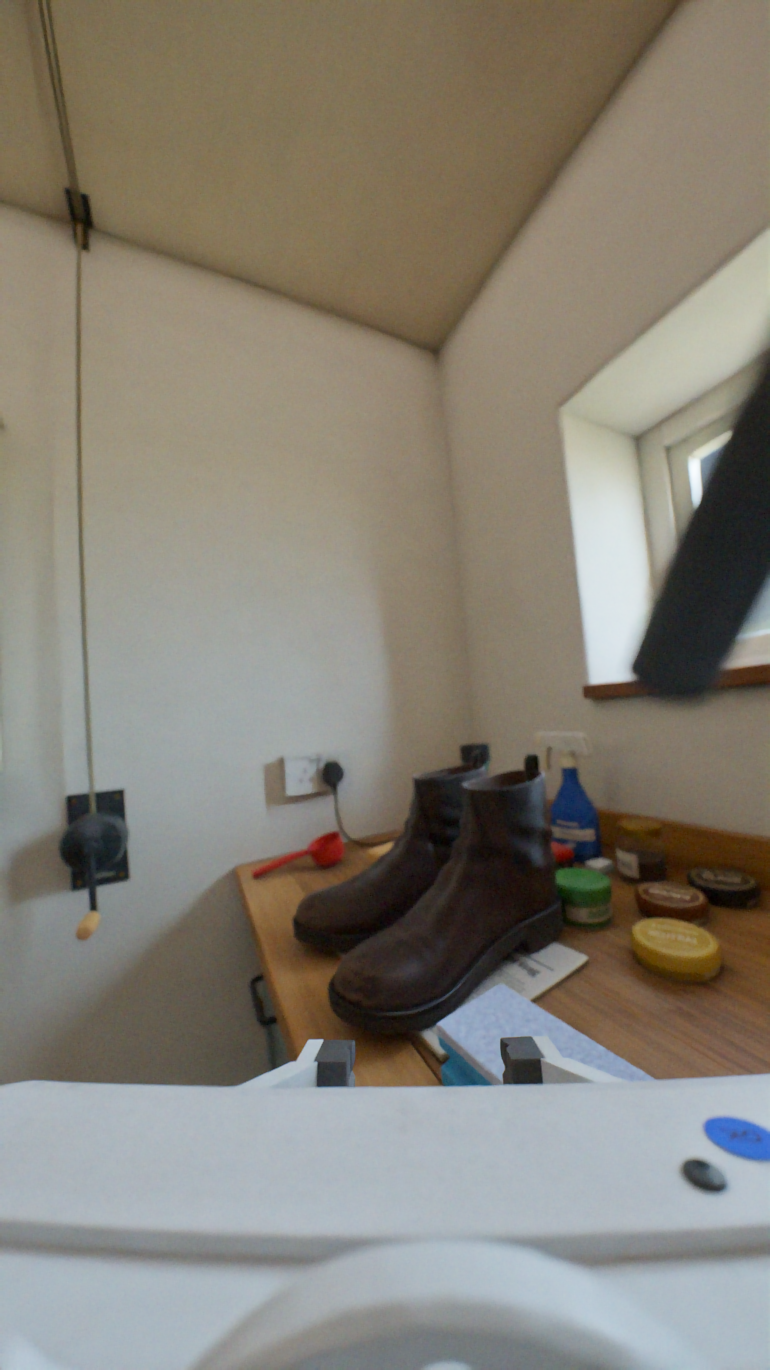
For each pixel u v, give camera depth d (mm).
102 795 735
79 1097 80
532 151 729
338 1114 75
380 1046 337
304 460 963
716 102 524
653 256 624
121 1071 718
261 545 903
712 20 513
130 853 753
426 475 1119
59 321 756
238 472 892
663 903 482
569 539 810
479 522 1051
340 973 363
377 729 997
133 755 767
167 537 819
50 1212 53
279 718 894
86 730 707
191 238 829
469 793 454
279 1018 409
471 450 1061
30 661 706
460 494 1114
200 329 875
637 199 636
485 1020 296
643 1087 79
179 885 785
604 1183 57
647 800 697
